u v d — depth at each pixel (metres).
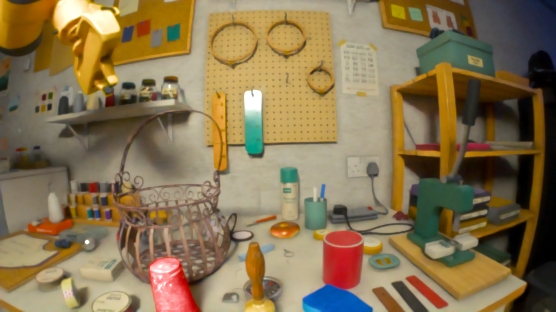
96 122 0.784
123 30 0.751
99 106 0.781
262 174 0.861
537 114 0.604
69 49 0.732
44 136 0.754
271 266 0.466
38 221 0.482
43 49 0.711
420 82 0.683
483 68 0.577
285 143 0.861
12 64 0.685
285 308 0.323
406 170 0.911
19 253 0.307
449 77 0.531
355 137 0.882
